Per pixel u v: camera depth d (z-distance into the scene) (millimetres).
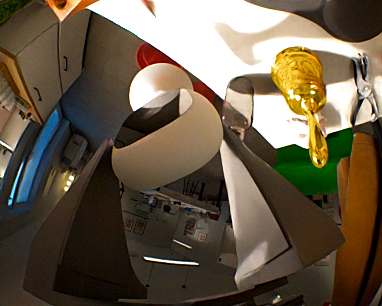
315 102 111
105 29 921
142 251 4278
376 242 193
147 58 957
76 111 2279
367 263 187
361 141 319
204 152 63
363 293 136
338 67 125
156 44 175
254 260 58
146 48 892
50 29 447
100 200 62
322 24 90
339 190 413
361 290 152
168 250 5662
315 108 113
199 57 183
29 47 377
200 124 61
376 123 282
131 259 3147
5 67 332
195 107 66
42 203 2516
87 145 3641
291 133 201
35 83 613
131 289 67
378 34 56
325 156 85
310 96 112
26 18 311
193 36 157
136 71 1327
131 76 1396
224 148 84
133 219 5704
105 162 72
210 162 2796
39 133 1735
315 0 73
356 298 140
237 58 171
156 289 1976
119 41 1034
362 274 168
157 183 65
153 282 2238
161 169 60
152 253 4438
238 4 111
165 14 135
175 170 62
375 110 128
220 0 111
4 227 829
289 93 127
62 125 2627
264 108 233
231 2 110
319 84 107
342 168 392
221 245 4514
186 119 60
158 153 57
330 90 158
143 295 80
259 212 52
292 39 125
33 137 1609
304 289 1969
